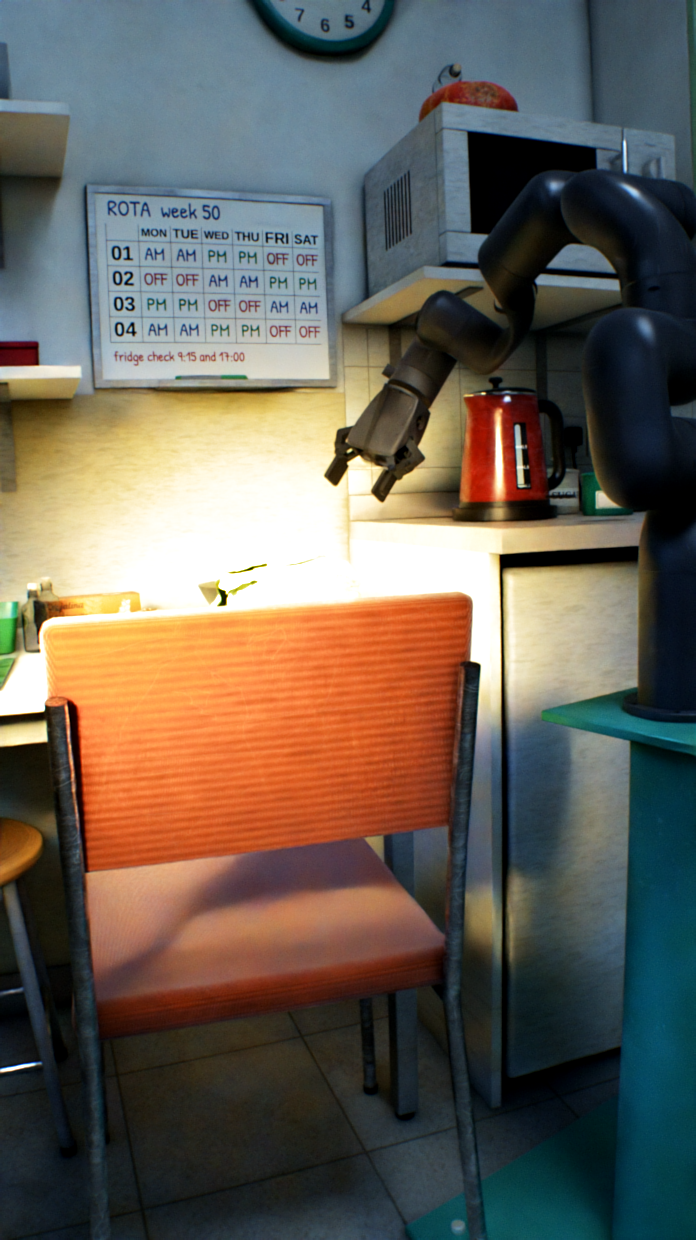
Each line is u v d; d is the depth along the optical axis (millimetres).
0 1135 1343
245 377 1678
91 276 1593
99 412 1638
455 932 952
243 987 931
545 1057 1403
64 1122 1295
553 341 1924
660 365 857
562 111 1880
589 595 1335
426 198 1478
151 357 1647
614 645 1360
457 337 1288
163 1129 1358
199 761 834
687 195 993
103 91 1577
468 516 1533
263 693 832
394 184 1594
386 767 888
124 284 1617
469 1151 979
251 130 1672
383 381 1807
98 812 821
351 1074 1488
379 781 890
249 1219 1170
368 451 1351
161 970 961
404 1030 1342
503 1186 1197
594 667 1352
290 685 837
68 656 775
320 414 1775
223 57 1640
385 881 1174
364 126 1743
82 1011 860
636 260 926
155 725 813
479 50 1804
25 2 1516
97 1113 881
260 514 1756
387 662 857
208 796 846
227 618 806
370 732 872
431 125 1437
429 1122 1358
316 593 1279
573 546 1274
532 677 1318
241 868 1232
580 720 973
